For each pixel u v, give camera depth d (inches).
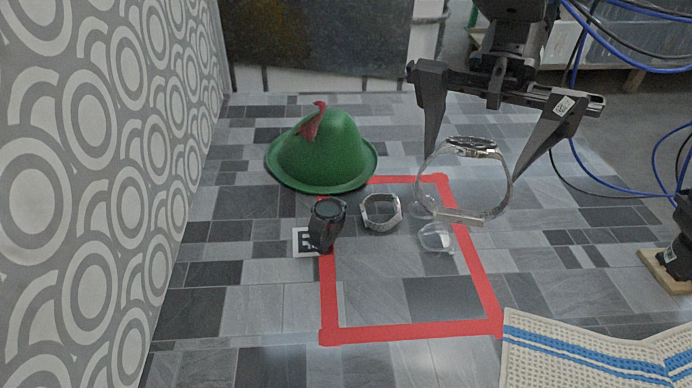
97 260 16.61
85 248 15.77
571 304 24.23
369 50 60.55
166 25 25.60
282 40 61.61
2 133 11.71
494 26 14.59
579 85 109.01
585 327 23.09
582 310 23.94
